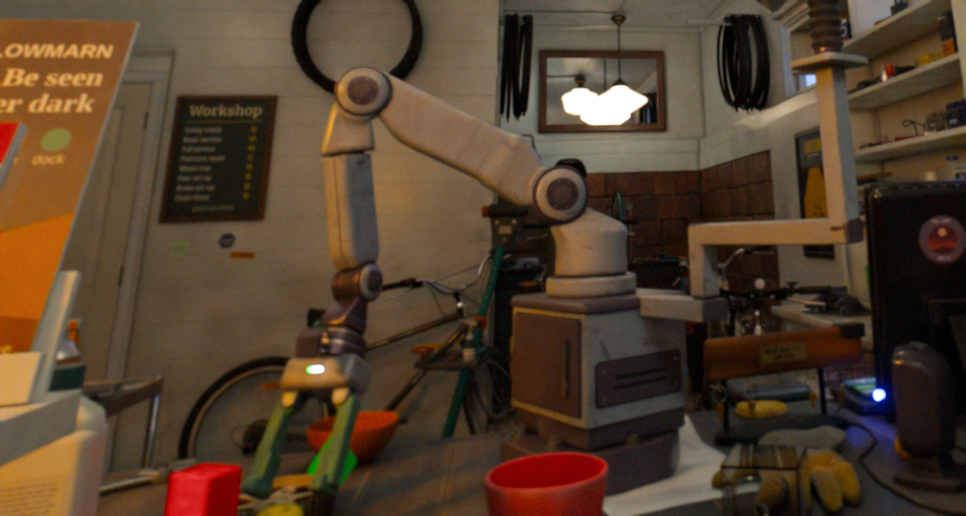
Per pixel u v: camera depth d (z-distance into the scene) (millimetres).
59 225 511
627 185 6457
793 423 1130
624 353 964
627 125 6642
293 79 4219
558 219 1043
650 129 6667
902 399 908
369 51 4356
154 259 3829
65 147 538
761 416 1218
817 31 791
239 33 4224
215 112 4073
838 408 1234
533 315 1037
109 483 997
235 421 3714
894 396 914
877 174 3366
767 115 5031
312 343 826
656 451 944
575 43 6768
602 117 6622
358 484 984
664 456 949
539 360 1004
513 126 6438
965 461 970
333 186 967
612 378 942
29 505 666
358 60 4328
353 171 981
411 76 4369
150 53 4068
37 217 511
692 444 1091
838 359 1182
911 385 906
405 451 1125
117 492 993
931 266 1172
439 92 4379
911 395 904
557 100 6574
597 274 1027
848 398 1260
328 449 817
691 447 1078
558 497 645
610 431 931
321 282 3969
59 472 678
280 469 1063
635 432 946
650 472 932
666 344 1006
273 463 828
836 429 1051
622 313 977
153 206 3894
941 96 3159
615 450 913
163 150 3975
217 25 4210
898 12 3029
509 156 1050
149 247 3838
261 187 4014
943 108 3143
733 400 1377
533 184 1048
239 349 3803
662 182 6531
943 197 1182
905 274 1171
